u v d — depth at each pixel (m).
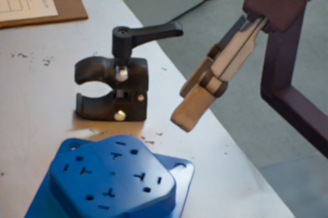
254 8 0.512
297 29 0.776
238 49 0.524
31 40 0.809
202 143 0.702
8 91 0.742
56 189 0.589
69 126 0.709
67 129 0.705
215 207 0.642
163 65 0.790
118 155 0.613
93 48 0.805
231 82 2.145
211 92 0.531
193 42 2.283
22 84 0.752
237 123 2.011
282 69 0.801
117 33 0.671
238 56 0.525
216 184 0.663
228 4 2.457
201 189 0.657
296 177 0.928
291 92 0.811
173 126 0.718
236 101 2.081
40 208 0.589
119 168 0.599
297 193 0.907
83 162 0.601
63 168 0.595
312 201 0.899
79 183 0.584
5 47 0.797
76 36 0.820
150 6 2.228
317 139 0.773
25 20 0.830
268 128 2.003
